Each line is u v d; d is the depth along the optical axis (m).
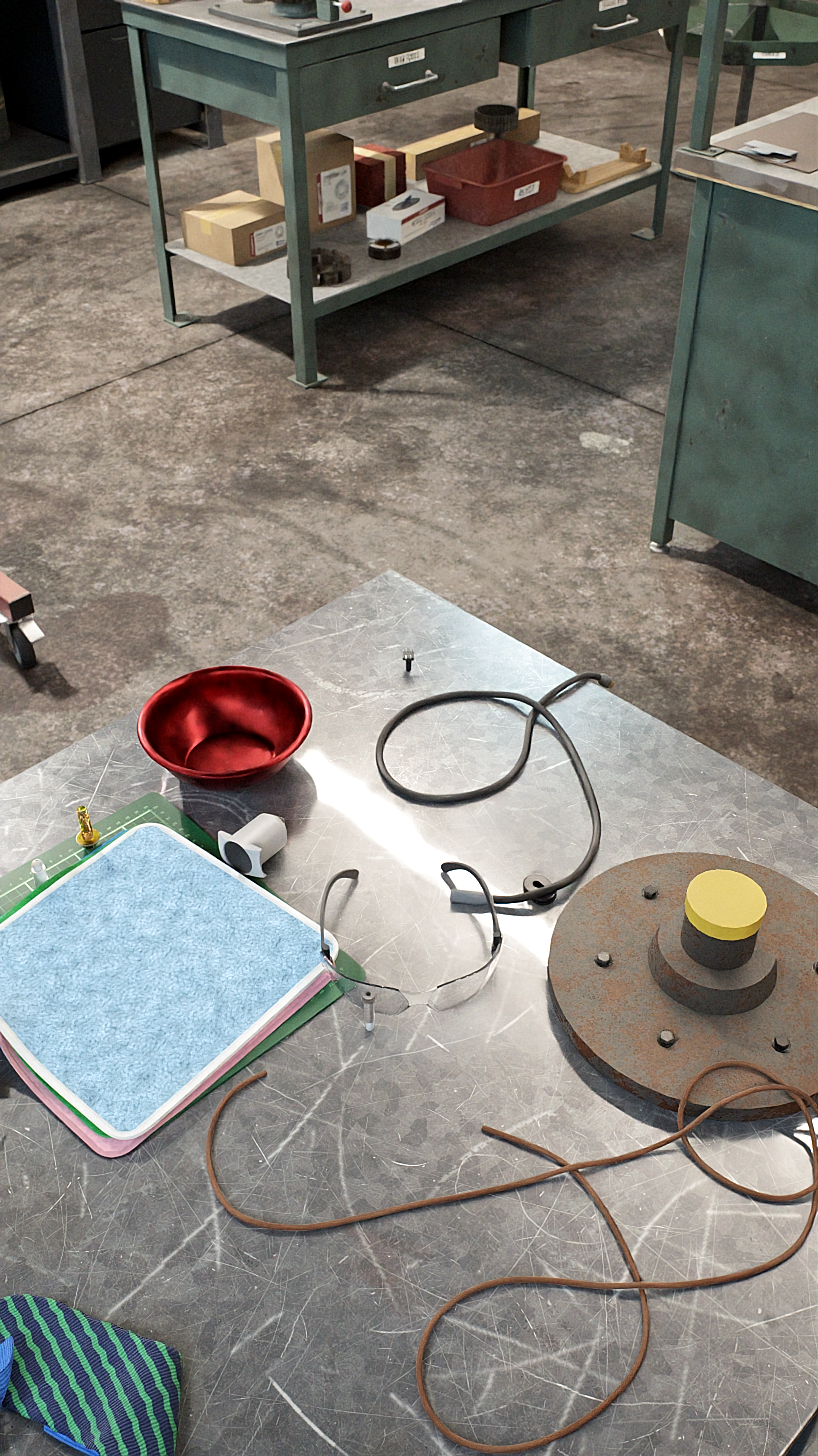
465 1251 0.891
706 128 2.504
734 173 2.480
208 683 1.293
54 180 5.147
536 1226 0.905
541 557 3.100
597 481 3.366
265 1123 0.967
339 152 3.972
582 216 4.811
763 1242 0.895
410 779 1.249
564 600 2.966
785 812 1.212
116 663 2.800
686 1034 0.995
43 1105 0.980
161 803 1.222
